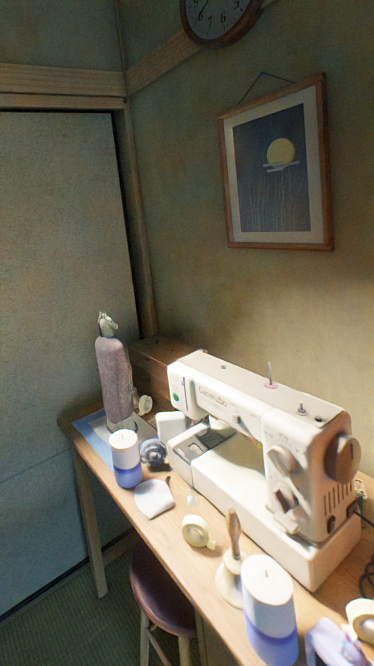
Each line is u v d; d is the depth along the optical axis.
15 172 1.198
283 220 0.894
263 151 0.907
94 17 1.293
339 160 0.762
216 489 0.767
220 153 1.018
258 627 0.519
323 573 0.604
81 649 1.141
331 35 0.730
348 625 0.551
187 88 1.103
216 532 0.733
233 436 0.900
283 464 0.605
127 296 1.452
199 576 0.653
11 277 1.210
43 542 1.321
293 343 0.944
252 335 1.061
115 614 1.226
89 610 1.249
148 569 0.953
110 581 1.336
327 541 0.603
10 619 1.256
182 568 0.672
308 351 0.910
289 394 0.697
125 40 1.328
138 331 1.489
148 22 1.201
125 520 1.507
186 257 1.256
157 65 1.176
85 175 1.329
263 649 0.520
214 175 1.073
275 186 0.896
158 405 1.209
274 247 0.921
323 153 0.772
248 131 0.934
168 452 0.915
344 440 0.581
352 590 0.598
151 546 0.732
